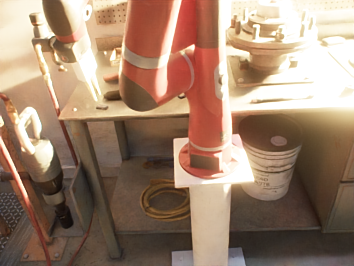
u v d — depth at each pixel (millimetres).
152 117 1155
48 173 1129
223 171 981
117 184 1832
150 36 636
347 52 1411
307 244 1658
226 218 1164
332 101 1095
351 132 1187
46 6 758
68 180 2182
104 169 2149
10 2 1552
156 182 1758
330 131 1368
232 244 1688
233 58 1425
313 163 1580
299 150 1518
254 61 1276
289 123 1590
